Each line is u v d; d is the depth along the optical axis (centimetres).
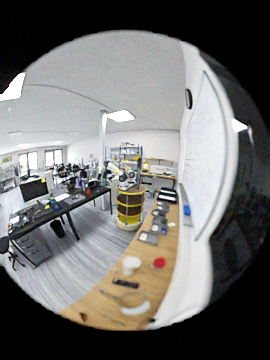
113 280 28.9
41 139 276.0
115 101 127.4
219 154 24.7
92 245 122.5
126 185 151.4
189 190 81.9
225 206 12.0
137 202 154.4
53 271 47.9
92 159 466.5
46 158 512.8
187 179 101.8
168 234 68.3
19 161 297.0
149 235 69.5
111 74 53.5
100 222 186.1
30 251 40.9
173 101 102.7
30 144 277.8
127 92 98.0
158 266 33.4
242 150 5.9
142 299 15.6
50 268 49.9
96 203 266.8
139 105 141.4
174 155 288.5
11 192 203.3
